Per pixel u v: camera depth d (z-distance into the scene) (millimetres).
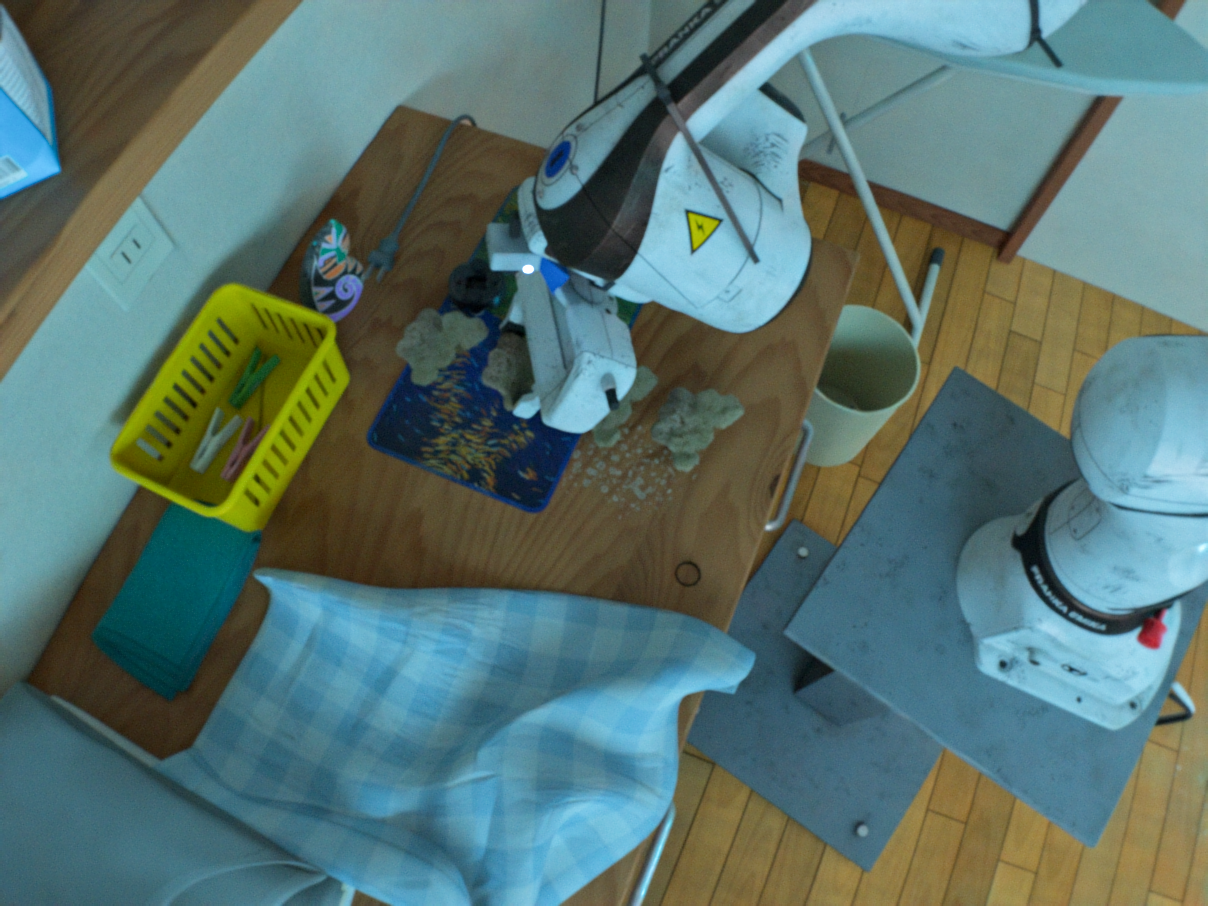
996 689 699
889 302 1729
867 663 708
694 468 714
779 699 1399
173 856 509
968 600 717
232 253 715
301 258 797
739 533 692
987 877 1292
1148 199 1497
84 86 302
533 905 557
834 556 746
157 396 648
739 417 733
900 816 1322
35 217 276
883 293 1737
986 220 1740
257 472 634
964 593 722
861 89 1579
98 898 508
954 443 790
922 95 1530
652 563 681
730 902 1282
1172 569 483
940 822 1329
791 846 1317
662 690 599
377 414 731
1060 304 1736
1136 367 405
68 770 528
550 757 589
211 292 708
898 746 1367
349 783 590
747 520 696
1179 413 384
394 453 715
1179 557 465
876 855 1298
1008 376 1663
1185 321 1722
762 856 1310
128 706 628
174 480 699
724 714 1389
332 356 683
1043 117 1451
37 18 321
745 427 730
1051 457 786
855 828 1315
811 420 1429
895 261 1537
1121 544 503
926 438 792
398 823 580
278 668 640
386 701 625
